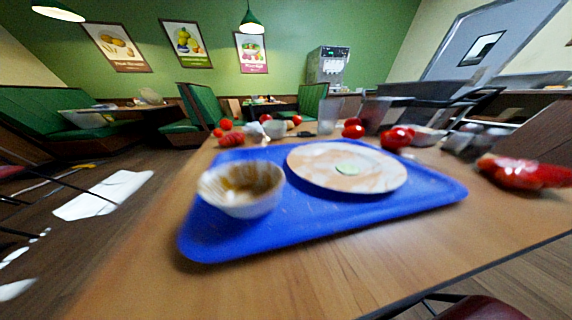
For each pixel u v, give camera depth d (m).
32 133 1.447
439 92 0.908
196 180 0.249
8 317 0.504
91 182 1.288
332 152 0.330
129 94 2.169
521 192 0.205
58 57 1.748
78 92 1.929
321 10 2.003
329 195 0.203
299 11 1.958
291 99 2.824
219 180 0.176
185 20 1.763
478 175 0.247
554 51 1.360
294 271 0.120
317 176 0.224
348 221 0.147
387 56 2.670
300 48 2.262
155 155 1.840
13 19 1.494
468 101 0.984
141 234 0.154
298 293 0.106
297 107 0.987
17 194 1.122
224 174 0.182
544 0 1.367
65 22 1.581
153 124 2.106
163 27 1.762
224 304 0.102
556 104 1.141
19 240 0.776
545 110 1.189
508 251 0.131
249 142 0.436
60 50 1.713
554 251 0.674
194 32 1.864
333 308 0.099
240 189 0.205
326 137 0.470
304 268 0.121
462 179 0.237
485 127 1.854
